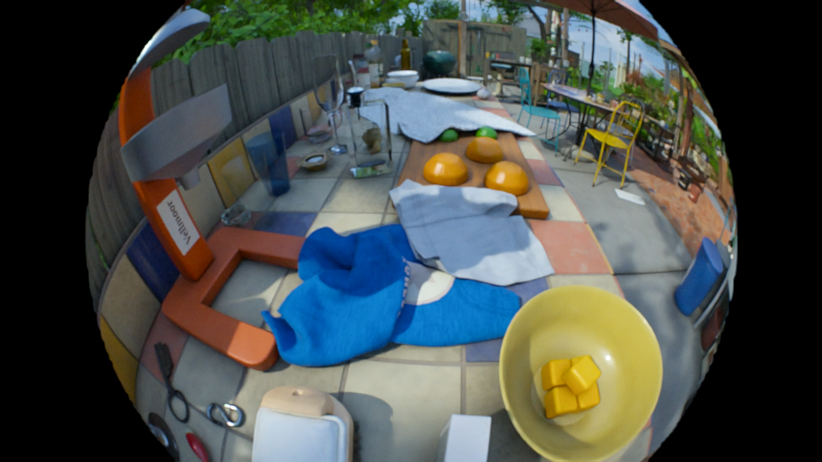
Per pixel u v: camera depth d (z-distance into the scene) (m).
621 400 0.142
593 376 0.145
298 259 0.280
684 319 0.986
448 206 0.350
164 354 0.189
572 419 0.156
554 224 0.353
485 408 0.182
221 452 0.130
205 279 0.260
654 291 1.215
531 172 0.433
